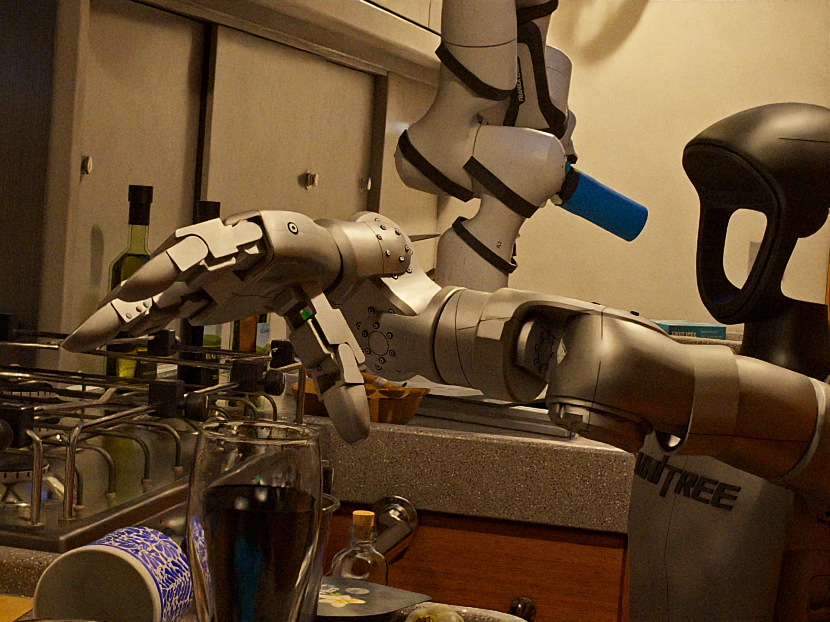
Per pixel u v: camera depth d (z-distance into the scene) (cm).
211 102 269.2
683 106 420.8
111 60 234.9
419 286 105.2
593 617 209.2
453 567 212.8
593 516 207.0
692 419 96.6
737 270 420.0
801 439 98.9
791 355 114.6
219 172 274.7
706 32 418.5
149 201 225.6
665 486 116.6
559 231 429.4
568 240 429.0
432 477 211.3
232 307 99.5
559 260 429.8
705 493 112.4
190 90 265.1
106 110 234.8
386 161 376.8
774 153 110.6
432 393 243.2
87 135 229.4
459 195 252.9
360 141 364.9
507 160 248.9
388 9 294.9
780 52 414.8
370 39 294.1
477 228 250.5
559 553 209.7
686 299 423.2
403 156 253.4
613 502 206.4
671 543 114.8
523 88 269.9
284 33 294.6
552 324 101.5
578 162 427.4
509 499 209.2
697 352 97.5
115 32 235.3
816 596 110.5
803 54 413.6
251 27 283.2
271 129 298.6
